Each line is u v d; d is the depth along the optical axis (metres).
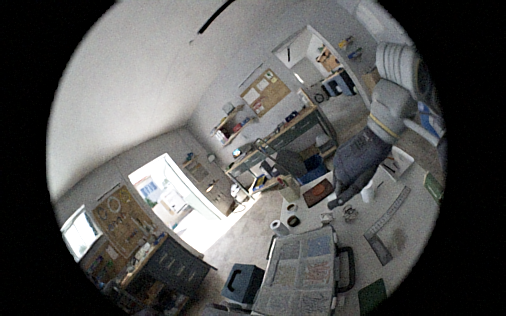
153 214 1.436
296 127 1.445
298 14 0.964
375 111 0.081
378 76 0.765
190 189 2.430
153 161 1.940
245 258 1.106
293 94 1.802
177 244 1.033
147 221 1.281
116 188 1.110
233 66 1.902
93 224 0.487
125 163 1.418
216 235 2.049
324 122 1.271
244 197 2.498
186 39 0.844
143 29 0.347
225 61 1.803
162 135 2.326
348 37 0.836
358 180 0.116
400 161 0.161
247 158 1.891
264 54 1.622
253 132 2.398
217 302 0.573
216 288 0.795
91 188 0.687
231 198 2.884
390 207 0.130
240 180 3.122
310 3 0.692
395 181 0.153
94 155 0.755
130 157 1.542
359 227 0.186
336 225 0.256
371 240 0.124
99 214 0.641
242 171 2.092
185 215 6.374
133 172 1.489
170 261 0.834
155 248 0.801
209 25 0.828
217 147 2.905
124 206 1.093
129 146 1.533
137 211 1.235
